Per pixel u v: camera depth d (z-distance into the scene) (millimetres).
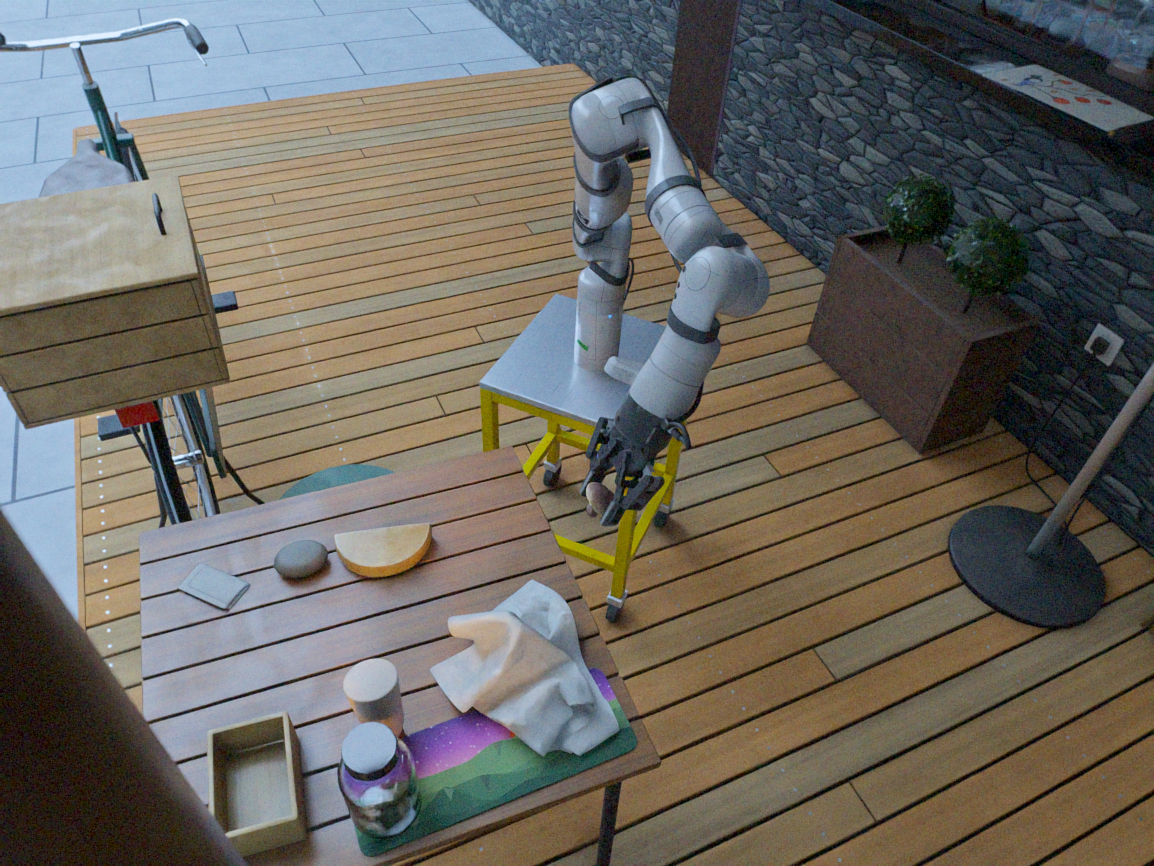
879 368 2487
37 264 1220
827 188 2992
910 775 1713
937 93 2432
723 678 1863
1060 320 2255
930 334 2258
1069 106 2093
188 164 3569
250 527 1203
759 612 1997
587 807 1641
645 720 1782
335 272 2998
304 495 1253
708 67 3470
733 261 881
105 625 1892
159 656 1044
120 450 2307
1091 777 1721
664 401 953
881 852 1597
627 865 1563
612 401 1601
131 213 1337
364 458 2318
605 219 1295
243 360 2609
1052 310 2270
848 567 2108
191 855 100
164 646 1055
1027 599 2022
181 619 1085
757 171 3352
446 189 3484
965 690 1863
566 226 3298
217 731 914
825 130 2920
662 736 1756
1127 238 2018
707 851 1588
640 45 3931
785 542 2160
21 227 1295
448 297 2915
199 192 3389
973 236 2115
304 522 1215
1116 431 1778
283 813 905
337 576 1147
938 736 1811
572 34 4570
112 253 1249
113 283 1191
